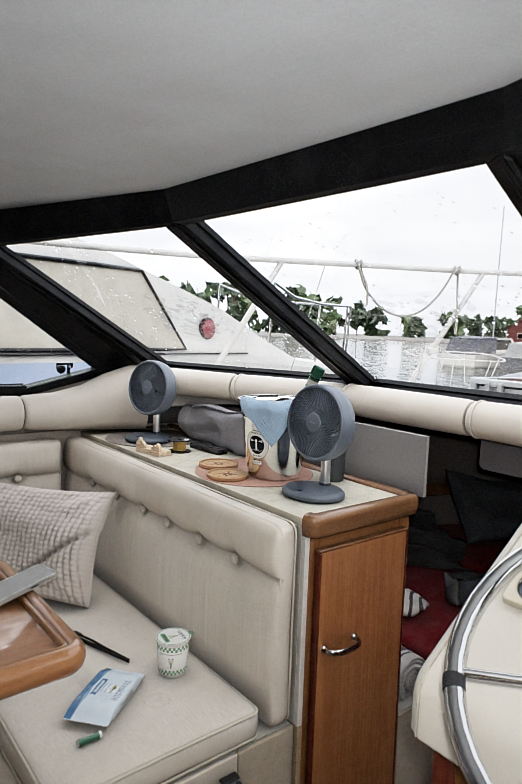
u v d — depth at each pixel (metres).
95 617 1.730
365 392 1.806
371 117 0.906
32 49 0.752
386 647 1.560
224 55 0.732
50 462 2.197
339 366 1.843
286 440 1.654
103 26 0.681
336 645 1.440
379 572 1.511
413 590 2.117
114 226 1.552
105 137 1.077
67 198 1.614
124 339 2.235
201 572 1.568
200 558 1.584
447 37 0.663
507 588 0.759
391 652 1.575
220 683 1.448
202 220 1.362
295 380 1.982
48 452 2.190
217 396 2.128
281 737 1.400
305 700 1.422
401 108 0.865
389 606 1.550
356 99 0.841
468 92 0.801
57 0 0.635
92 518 1.813
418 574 2.264
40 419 2.138
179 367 2.332
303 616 1.388
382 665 1.557
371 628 1.514
